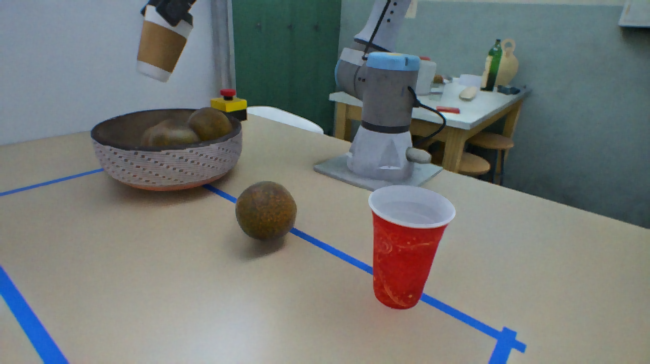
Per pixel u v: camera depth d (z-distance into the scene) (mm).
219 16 937
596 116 2195
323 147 799
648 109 2040
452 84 2297
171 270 392
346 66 699
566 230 524
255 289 372
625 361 317
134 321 325
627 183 2202
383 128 611
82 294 352
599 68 2118
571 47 2168
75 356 289
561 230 523
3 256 397
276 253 431
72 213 486
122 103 847
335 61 3170
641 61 1998
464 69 2580
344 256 433
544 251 470
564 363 311
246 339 314
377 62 577
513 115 2377
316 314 346
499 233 505
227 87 1019
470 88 1843
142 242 435
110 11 771
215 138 514
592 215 573
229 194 564
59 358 287
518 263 442
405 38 2776
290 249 440
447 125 1485
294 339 318
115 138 586
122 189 558
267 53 2523
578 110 2242
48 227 453
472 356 312
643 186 2159
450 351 316
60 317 324
